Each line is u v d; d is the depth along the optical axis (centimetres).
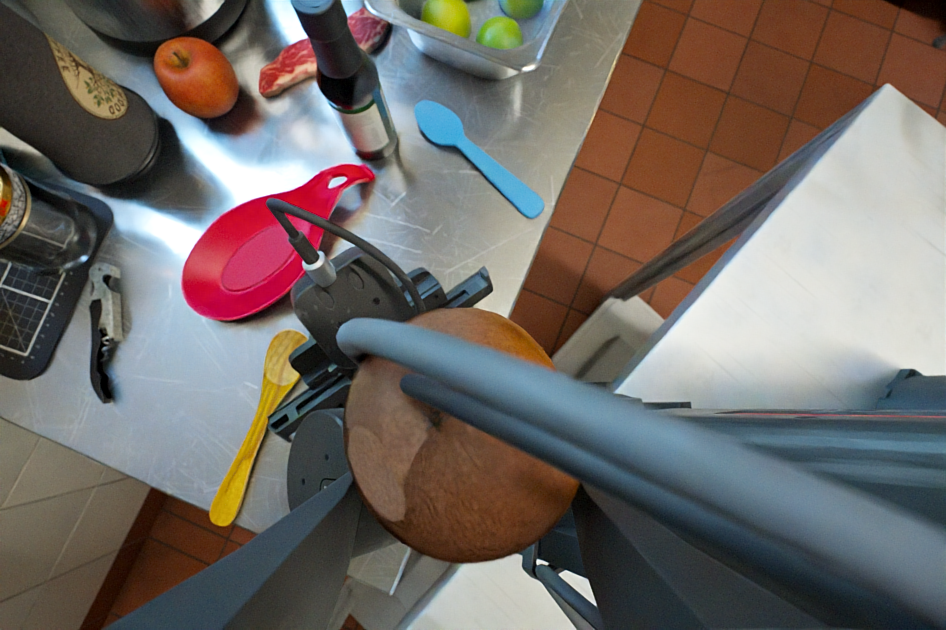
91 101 37.4
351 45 32.4
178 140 45.6
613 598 9.4
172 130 45.7
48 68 33.9
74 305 43.0
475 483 8.3
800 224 40.8
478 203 44.8
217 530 125.5
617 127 142.7
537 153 45.6
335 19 29.5
